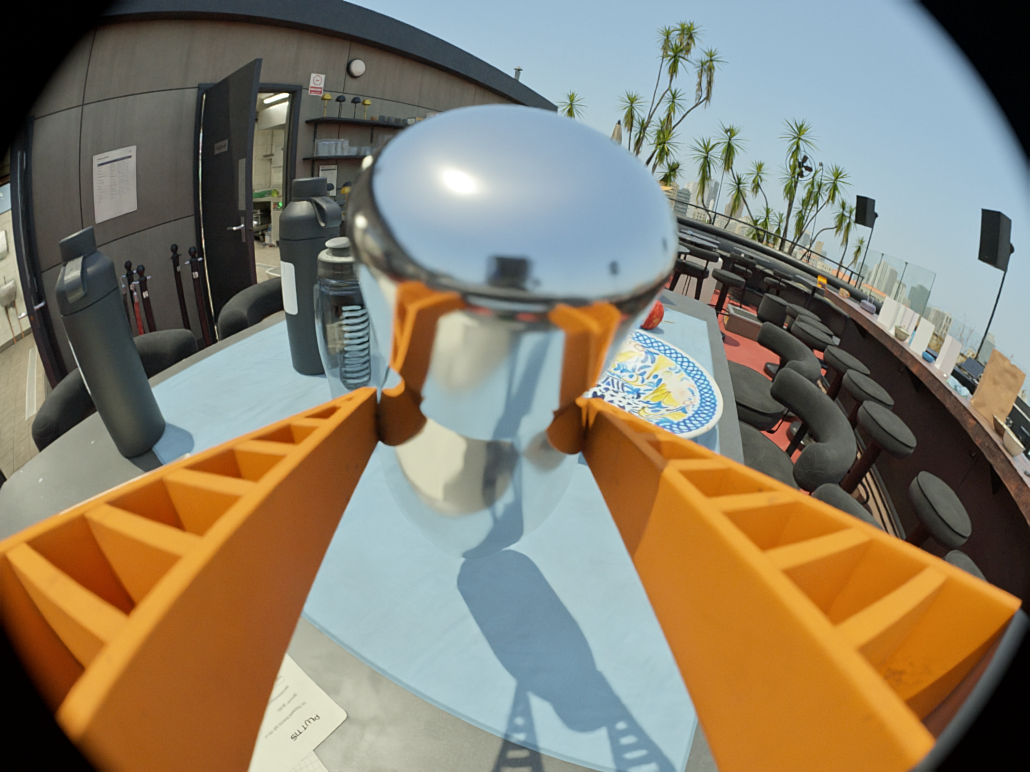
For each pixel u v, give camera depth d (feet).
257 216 18.059
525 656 0.807
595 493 1.338
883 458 5.857
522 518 0.330
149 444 1.053
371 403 0.296
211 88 4.234
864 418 4.407
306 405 1.509
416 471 0.274
